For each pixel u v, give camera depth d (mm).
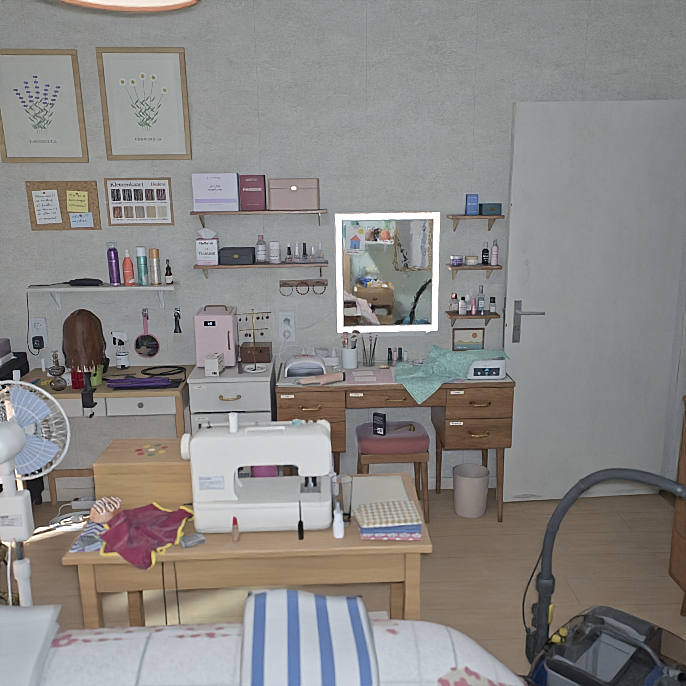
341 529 1919
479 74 3375
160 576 1916
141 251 3419
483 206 3410
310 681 1475
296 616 1598
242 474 3721
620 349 3563
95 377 3291
